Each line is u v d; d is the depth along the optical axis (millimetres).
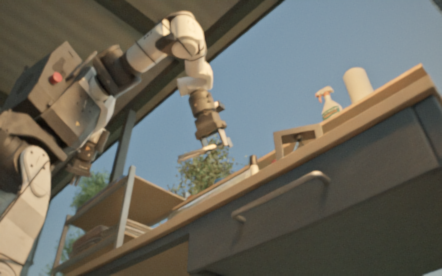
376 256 801
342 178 631
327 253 775
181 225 931
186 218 911
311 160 707
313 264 824
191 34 1031
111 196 2451
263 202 695
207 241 820
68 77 1111
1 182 920
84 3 3333
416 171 531
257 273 862
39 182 912
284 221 682
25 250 837
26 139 1030
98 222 2752
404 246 763
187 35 1020
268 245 734
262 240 699
